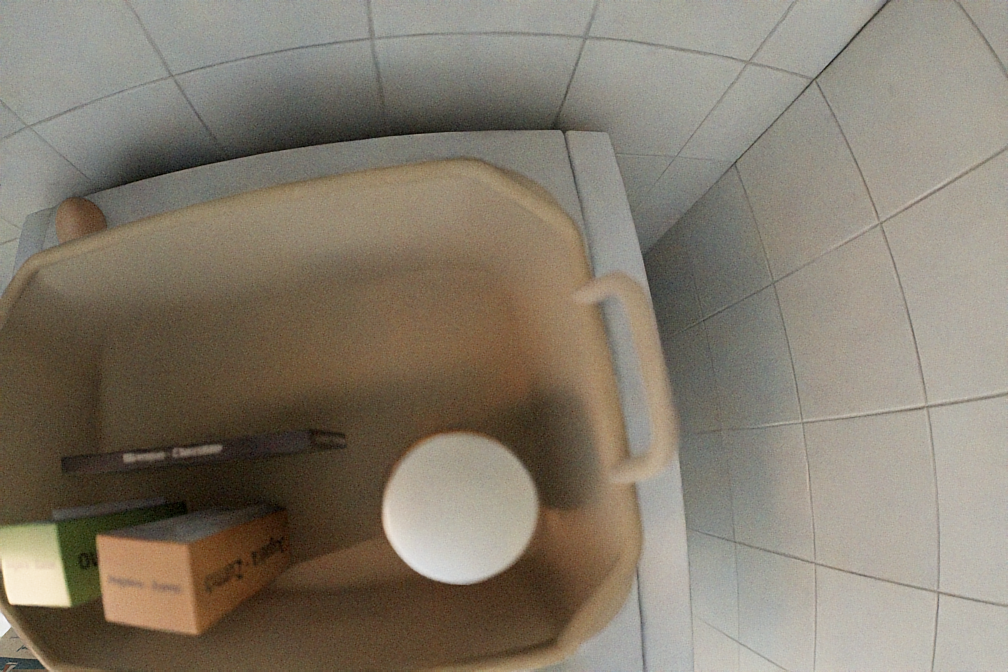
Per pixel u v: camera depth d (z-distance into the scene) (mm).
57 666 133
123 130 271
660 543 277
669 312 652
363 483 261
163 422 255
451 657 166
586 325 192
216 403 261
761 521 455
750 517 477
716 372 542
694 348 592
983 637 165
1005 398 175
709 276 535
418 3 232
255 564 195
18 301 181
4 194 278
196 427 257
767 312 432
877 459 292
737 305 484
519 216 229
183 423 256
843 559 323
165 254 205
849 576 312
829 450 350
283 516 245
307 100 302
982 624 169
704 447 582
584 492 213
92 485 230
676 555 276
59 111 224
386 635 190
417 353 280
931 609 217
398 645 180
